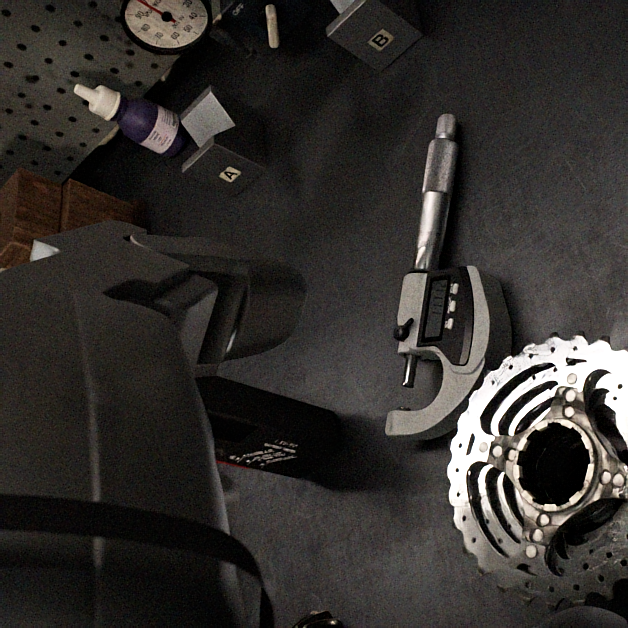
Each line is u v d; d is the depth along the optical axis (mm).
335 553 482
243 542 545
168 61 780
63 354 95
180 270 151
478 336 424
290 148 636
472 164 491
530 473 371
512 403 384
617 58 435
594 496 339
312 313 560
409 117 544
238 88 722
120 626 71
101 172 888
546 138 455
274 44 664
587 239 417
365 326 518
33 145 851
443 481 440
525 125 469
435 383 464
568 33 465
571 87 452
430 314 451
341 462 500
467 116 505
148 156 815
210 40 833
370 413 494
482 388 392
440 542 431
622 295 394
